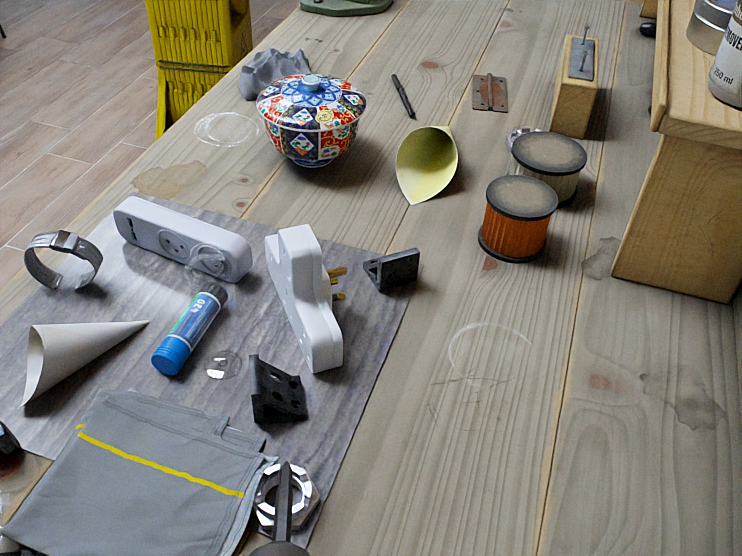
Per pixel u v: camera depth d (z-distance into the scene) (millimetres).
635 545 497
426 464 538
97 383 578
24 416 551
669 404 591
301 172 814
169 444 529
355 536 493
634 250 675
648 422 576
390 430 560
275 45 1052
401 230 744
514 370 611
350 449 545
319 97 765
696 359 630
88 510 489
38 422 548
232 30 2211
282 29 1094
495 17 1166
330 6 1133
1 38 3007
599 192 812
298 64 966
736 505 524
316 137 759
